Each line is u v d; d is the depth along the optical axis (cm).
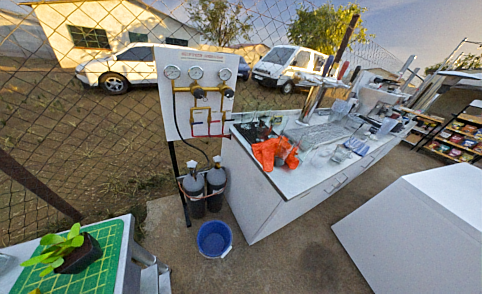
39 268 21.8
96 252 23.9
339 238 103.0
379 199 79.1
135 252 37.9
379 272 73.8
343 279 80.8
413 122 176.8
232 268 81.3
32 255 23.0
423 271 56.7
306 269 84.6
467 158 217.9
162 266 59.8
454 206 53.8
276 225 77.7
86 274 22.6
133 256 38.3
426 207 58.7
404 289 62.1
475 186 69.3
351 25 104.2
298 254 92.7
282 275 80.7
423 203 59.8
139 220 96.4
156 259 52.3
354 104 140.9
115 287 22.1
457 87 392.7
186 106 63.3
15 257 22.4
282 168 58.5
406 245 64.0
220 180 88.0
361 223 88.1
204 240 93.8
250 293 71.4
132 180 123.7
